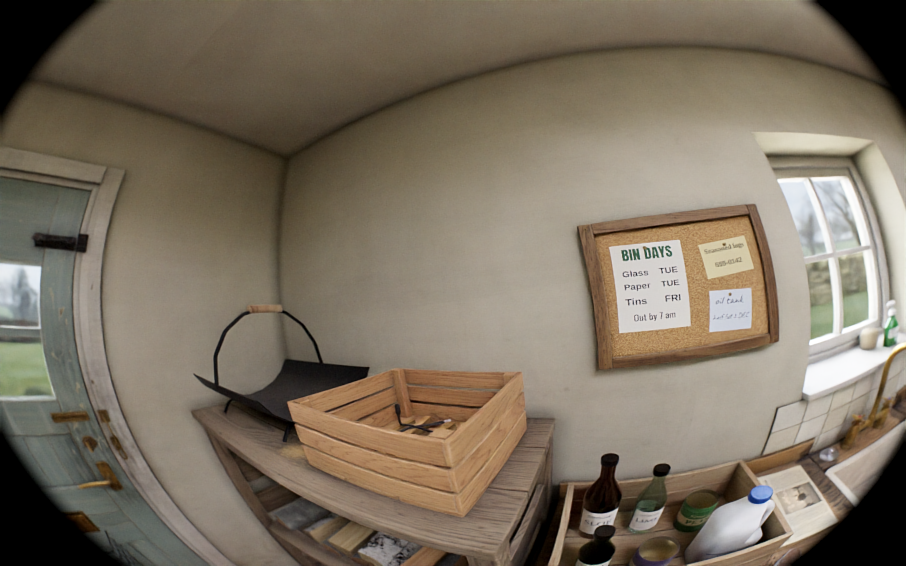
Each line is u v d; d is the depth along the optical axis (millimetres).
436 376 582
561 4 354
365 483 292
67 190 245
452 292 657
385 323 728
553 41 514
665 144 470
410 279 706
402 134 769
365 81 665
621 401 476
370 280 760
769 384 325
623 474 433
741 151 384
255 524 438
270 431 476
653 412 442
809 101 224
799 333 307
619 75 506
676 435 405
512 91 632
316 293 853
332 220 850
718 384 388
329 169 893
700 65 393
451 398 562
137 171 459
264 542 397
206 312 677
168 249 582
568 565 202
